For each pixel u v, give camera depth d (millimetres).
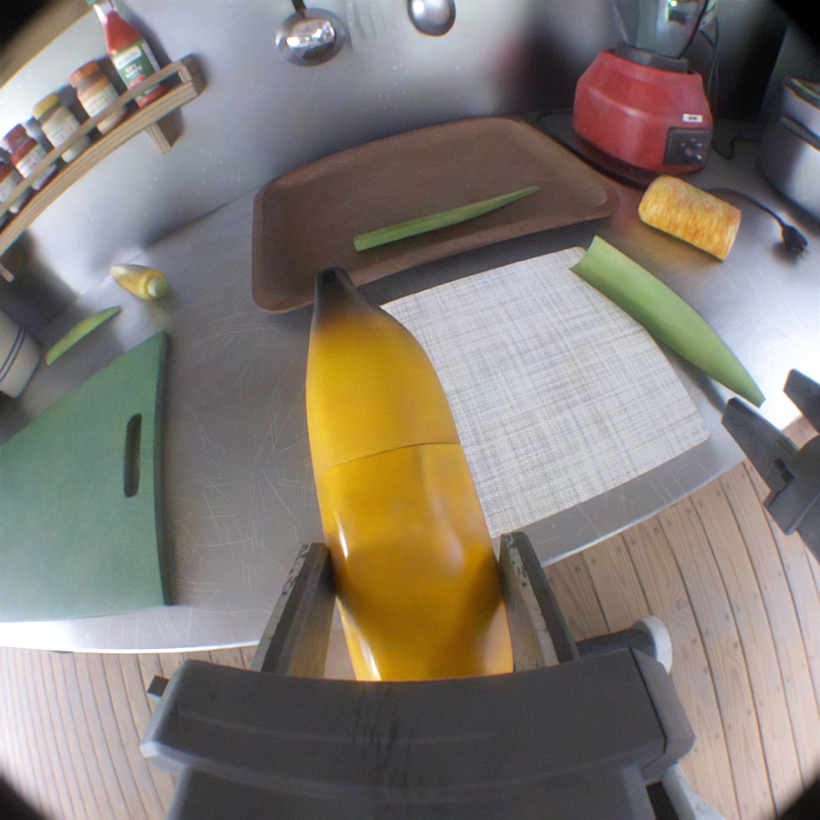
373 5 274
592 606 927
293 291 352
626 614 891
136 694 965
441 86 424
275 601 234
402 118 462
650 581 915
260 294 342
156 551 252
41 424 362
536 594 88
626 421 245
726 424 178
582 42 360
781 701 568
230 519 267
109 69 231
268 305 332
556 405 260
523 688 53
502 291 313
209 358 346
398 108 445
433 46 361
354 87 398
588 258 306
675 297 258
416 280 337
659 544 956
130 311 427
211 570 251
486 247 342
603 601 925
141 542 258
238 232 443
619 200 323
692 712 679
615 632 819
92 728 878
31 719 872
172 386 341
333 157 454
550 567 1005
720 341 234
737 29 273
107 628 238
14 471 340
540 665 70
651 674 51
